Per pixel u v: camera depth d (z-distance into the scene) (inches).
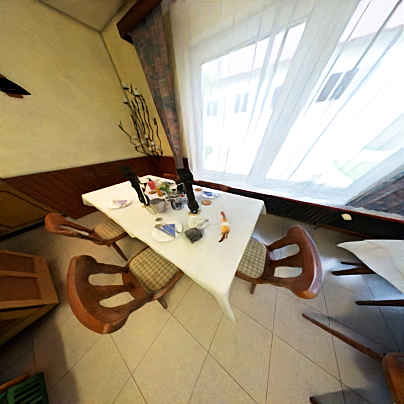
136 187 32.50
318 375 22.75
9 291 26.74
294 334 27.49
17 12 35.13
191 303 33.26
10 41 36.11
